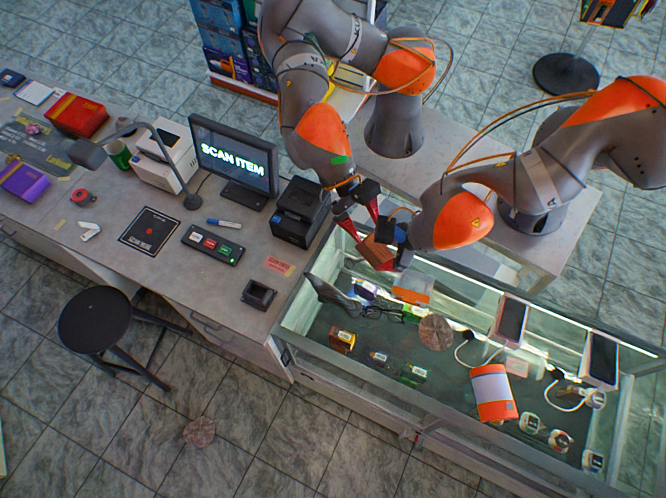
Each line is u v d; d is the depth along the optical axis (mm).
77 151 1177
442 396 1711
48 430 2144
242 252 1531
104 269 2075
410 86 1330
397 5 3619
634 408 2148
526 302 1392
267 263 1525
